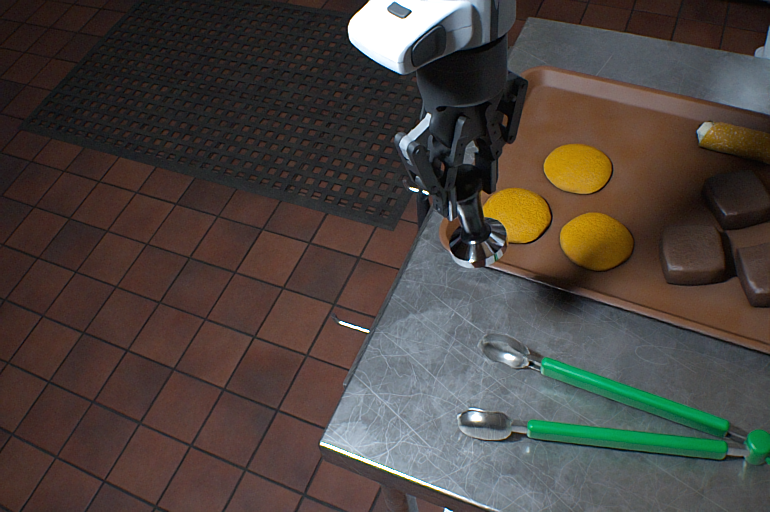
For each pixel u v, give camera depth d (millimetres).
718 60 1115
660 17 2642
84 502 1802
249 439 1853
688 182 974
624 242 917
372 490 1735
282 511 1731
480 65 593
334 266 2148
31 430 1944
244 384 1951
